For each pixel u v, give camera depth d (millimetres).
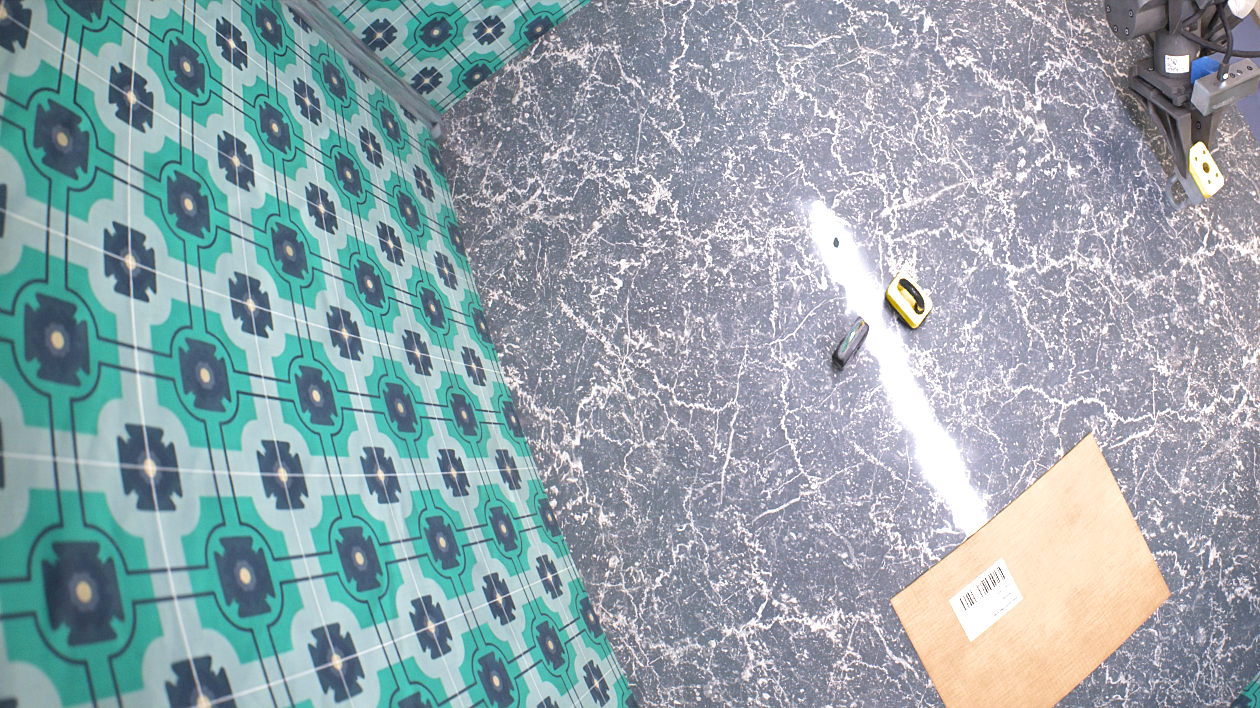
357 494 371
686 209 770
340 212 494
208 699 172
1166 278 748
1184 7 617
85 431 159
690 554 672
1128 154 789
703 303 743
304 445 336
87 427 161
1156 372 720
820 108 803
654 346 730
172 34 304
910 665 642
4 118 141
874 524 682
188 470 223
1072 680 630
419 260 622
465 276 726
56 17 185
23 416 124
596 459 696
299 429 337
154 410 212
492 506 557
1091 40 829
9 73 146
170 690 153
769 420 710
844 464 698
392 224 589
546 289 745
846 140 792
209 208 311
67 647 109
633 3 843
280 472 301
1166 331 732
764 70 816
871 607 659
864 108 803
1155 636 641
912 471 696
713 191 776
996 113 801
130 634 144
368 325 477
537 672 485
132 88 251
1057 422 708
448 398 567
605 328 734
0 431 110
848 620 655
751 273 751
